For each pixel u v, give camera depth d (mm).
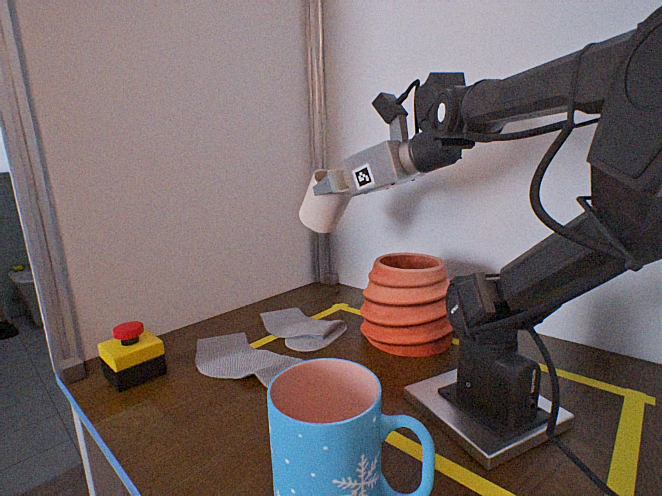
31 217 509
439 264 605
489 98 362
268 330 695
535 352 595
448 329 596
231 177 763
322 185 596
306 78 876
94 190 586
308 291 915
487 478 361
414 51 718
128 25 591
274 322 729
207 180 725
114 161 601
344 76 840
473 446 382
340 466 273
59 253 563
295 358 589
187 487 361
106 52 574
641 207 206
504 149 642
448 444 406
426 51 702
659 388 494
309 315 767
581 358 573
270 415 292
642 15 497
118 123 598
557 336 640
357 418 271
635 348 569
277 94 821
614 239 233
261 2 761
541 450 394
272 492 352
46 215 521
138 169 629
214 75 707
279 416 278
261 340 661
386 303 584
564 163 586
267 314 771
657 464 373
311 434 267
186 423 451
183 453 404
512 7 595
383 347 608
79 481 1375
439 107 448
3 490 1347
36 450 1536
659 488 346
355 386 350
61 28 530
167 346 650
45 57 521
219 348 631
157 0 617
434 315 576
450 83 494
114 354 515
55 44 527
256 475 372
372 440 287
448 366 561
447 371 547
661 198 195
